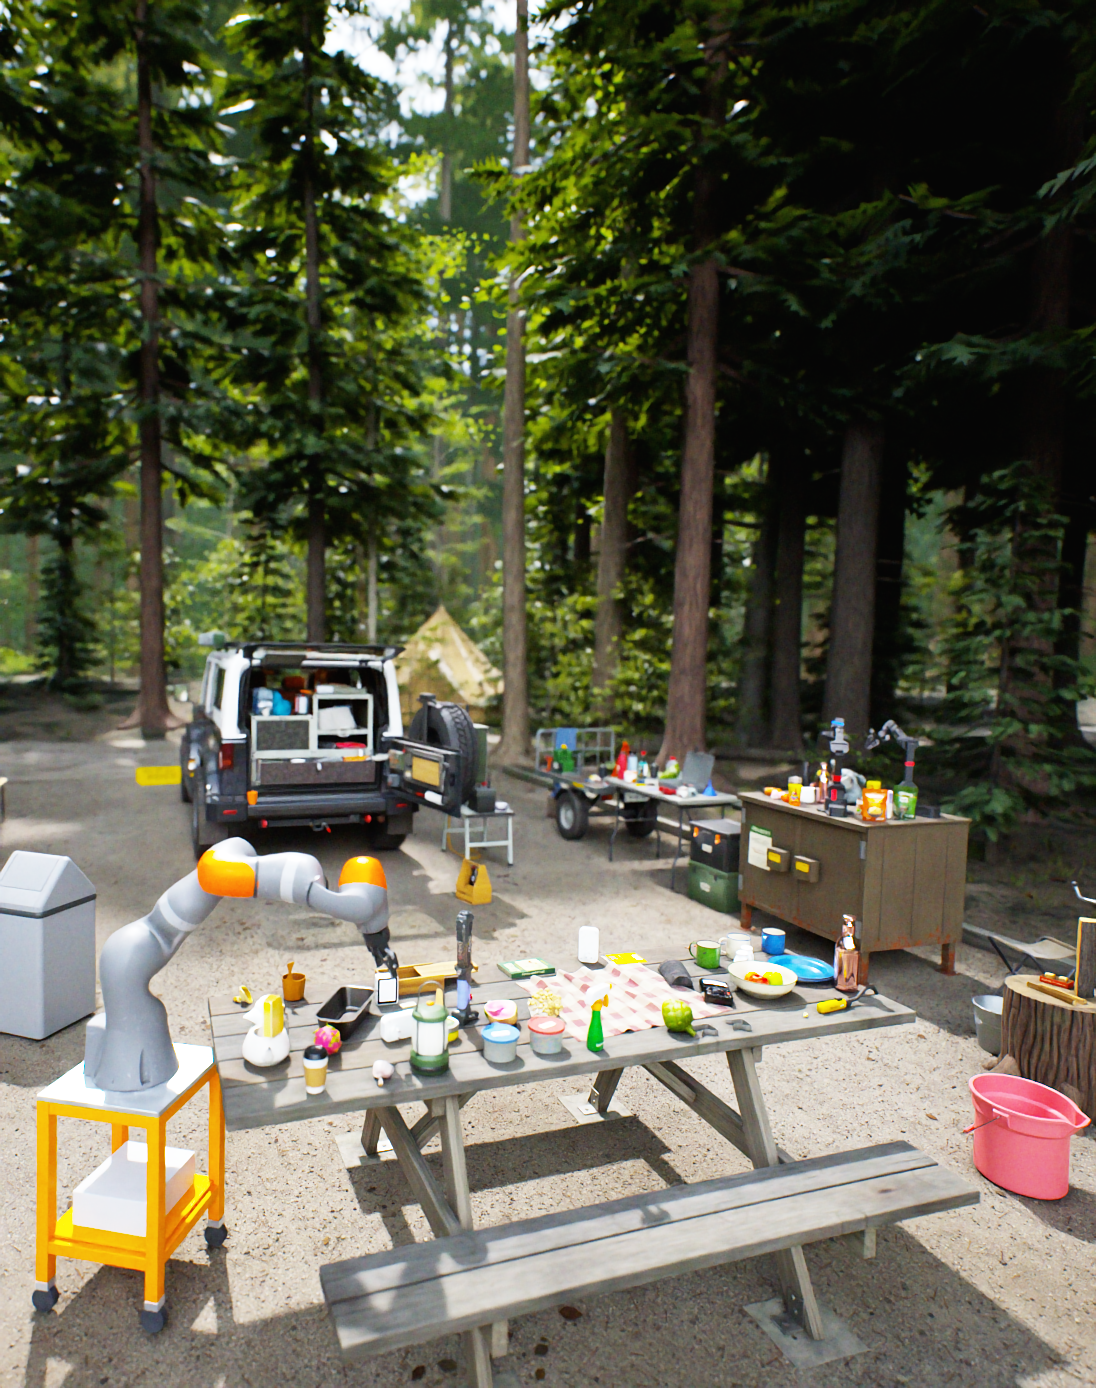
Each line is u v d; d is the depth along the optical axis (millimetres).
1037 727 7016
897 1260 2767
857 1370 2353
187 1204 2600
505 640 14598
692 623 11547
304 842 8332
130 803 10146
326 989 2903
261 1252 2720
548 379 10665
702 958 3174
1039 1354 2448
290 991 2791
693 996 2908
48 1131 2433
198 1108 3541
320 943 5520
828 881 5209
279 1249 2734
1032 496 7536
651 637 13701
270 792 7077
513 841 8574
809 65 10802
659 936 5795
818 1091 3791
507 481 14379
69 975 4234
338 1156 3227
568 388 10788
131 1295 2544
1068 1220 3009
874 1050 4199
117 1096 2429
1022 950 4492
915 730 7657
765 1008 2827
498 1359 2340
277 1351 2353
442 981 2921
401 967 2982
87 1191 2498
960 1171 3249
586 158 10735
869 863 4943
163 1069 2516
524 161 13992
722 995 2835
